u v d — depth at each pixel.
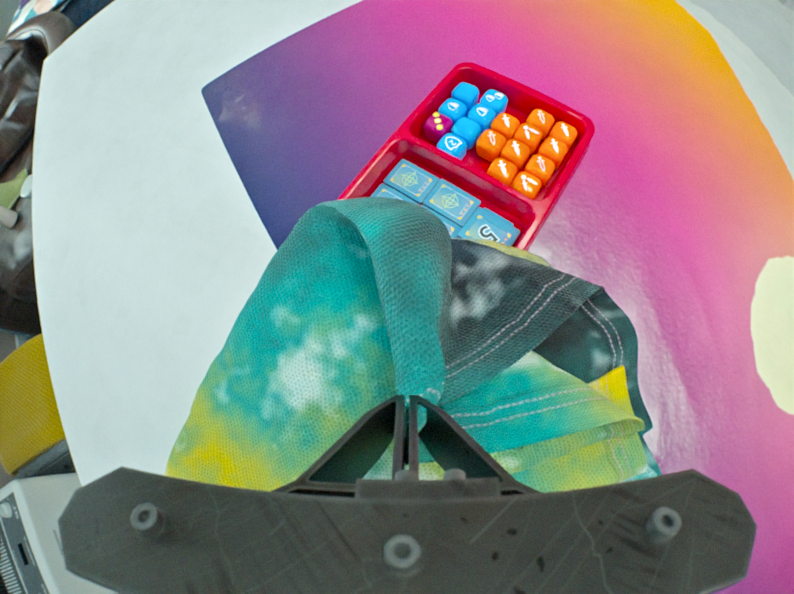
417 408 0.111
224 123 0.274
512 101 0.234
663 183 0.214
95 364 0.236
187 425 0.185
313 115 0.262
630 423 0.148
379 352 0.164
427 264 0.136
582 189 0.220
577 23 0.260
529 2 0.273
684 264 0.199
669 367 0.185
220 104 0.282
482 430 0.129
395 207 0.158
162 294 0.241
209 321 0.231
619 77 0.240
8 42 0.690
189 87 0.298
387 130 0.249
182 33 0.331
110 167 0.287
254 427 0.177
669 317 0.192
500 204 0.217
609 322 0.171
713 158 0.213
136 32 0.356
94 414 0.226
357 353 0.163
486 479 0.055
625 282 0.202
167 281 0.243
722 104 0.224
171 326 0.234
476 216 0.215
